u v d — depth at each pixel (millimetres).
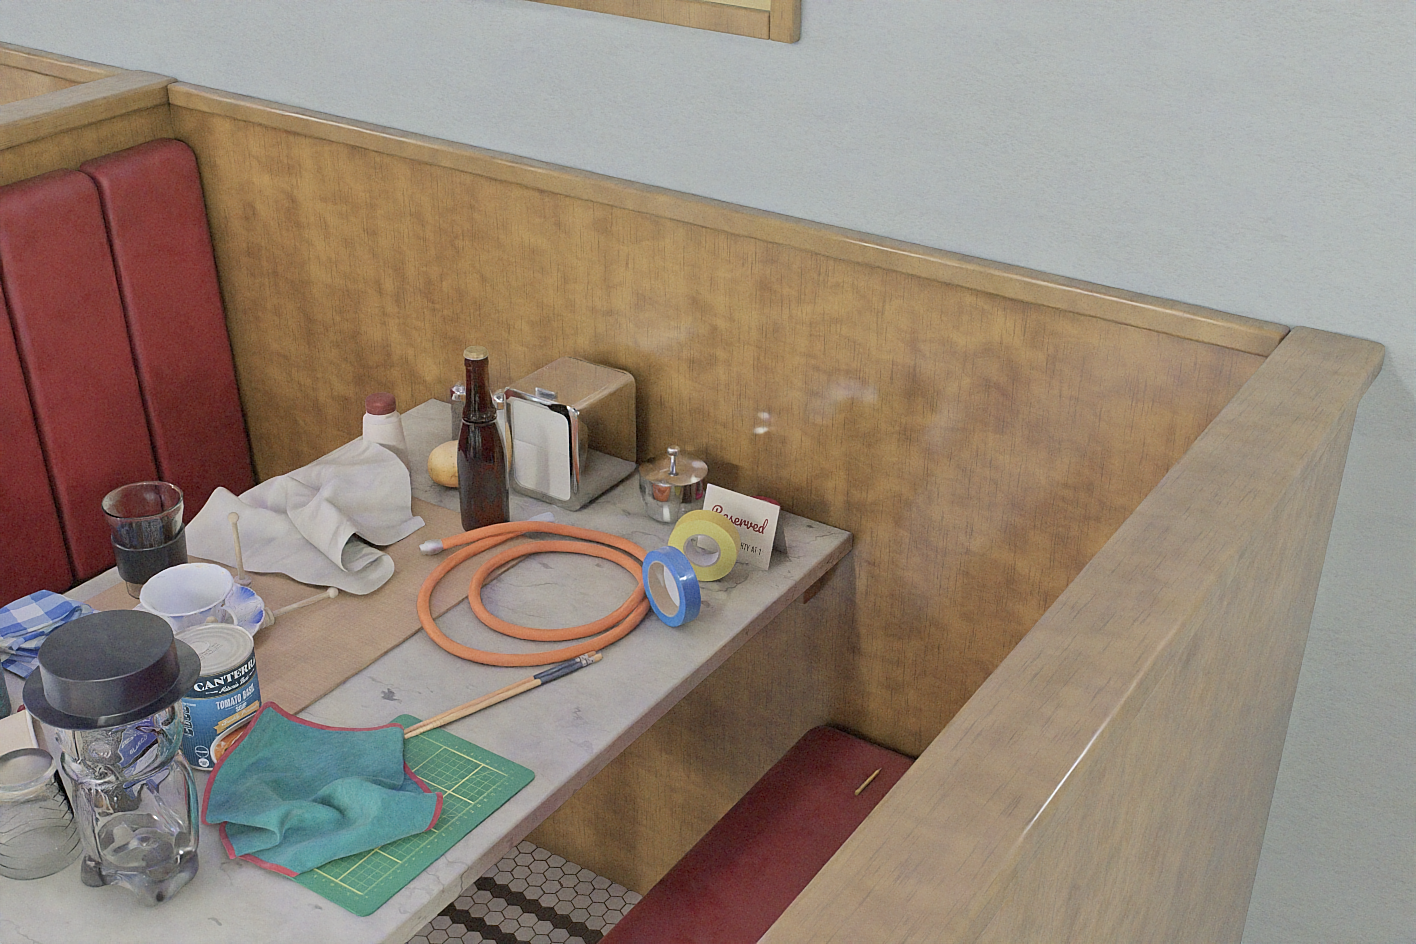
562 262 2127
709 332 2039
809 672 2168
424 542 1993
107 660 1355
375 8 2158
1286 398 1487
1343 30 1516
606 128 2027
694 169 1978
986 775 1008
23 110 2255
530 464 2083
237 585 1843
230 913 1439
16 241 2204
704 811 2388
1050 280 1748
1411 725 1748
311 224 2361
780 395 2016
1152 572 1220
